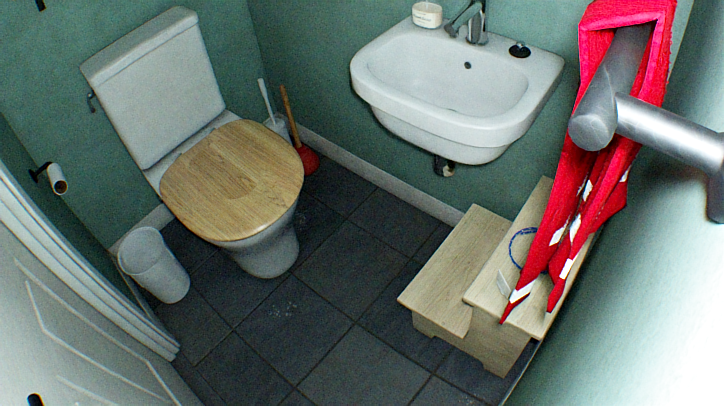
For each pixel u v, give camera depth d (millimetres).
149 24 1135
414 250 1443
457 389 1047
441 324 986
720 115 193
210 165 1151
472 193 1335
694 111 291
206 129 1352
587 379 215
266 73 1747
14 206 561
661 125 136
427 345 1166
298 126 1826
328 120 1634
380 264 1402
